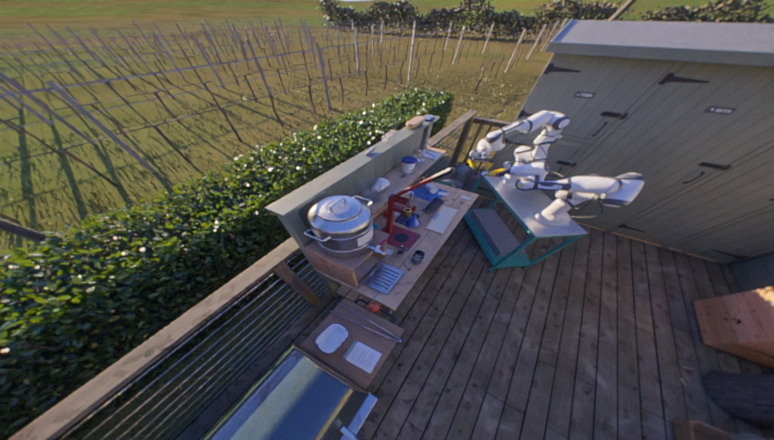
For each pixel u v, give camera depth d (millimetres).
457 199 1818
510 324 1864
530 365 1651
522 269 2253
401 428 1414
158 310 1415
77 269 1185
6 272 1043
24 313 969
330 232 818
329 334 1108
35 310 942
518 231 2632
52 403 1125
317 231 845
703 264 2297
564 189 1179
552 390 1545
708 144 1667
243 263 1676
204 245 1289
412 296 2043
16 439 656
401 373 1615
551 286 2116
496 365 1651
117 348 1335
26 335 950
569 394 1528
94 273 1065
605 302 2002
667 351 1719
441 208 1725
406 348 1732
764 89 1373
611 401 1501
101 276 1026
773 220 1830
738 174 1716
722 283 2140
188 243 1236
